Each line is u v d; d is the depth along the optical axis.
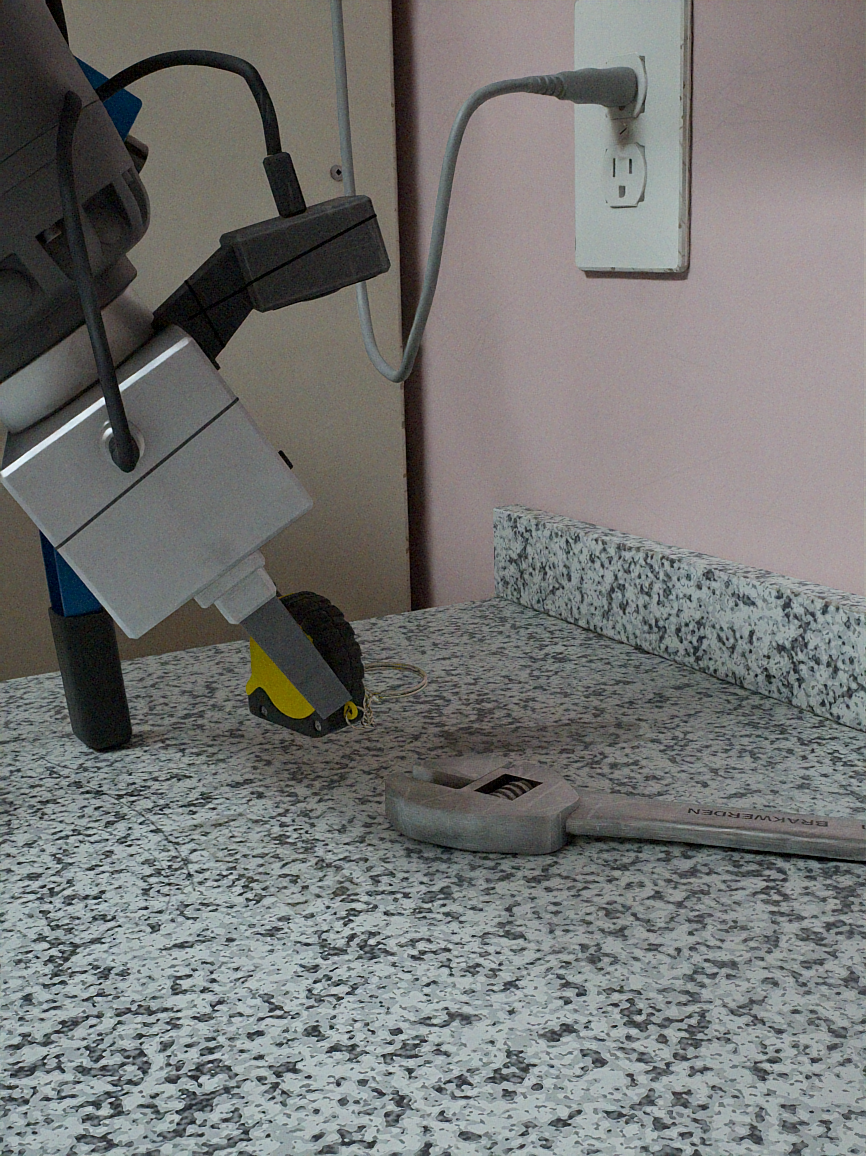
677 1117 0.343
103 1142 0.339
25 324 0.397
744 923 0.435
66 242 0.396
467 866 0.479
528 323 0.793
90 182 0.399
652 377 0.707
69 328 0.411
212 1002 0.399
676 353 0.690
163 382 0.389
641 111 0.679
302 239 0.430
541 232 0.771
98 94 0.459
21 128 0.384
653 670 0.681
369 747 0.590
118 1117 0.348
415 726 0.614
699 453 0.685
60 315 0.409
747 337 0.646
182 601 0.403
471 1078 0.360
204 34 0.786
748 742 0.584
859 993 0.395
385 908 0.451
